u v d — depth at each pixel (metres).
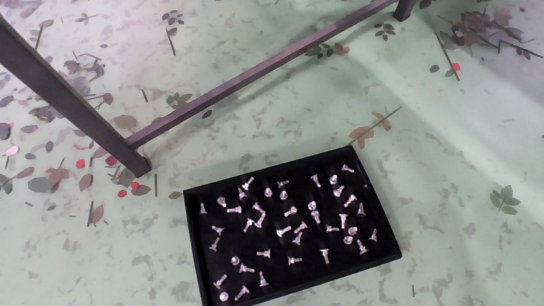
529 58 0.839
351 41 0.889
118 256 0.634
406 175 0.696
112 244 0.646
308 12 0.951
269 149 0.737
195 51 0.890
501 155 0.711
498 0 0.954
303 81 0.827
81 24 0.961
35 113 0.808
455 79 0.816
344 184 0.676
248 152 0.735
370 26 0.915
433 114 0.768
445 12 0.934
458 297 0.580
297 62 0.858
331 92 0.808
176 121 0.650
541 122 0.748
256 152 0.734
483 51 0.858
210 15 0.959
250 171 0.712
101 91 0.835
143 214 0.674
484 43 0.872
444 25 0.909
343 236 0.626
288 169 0.697
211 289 0.588
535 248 0.615
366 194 0.661
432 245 0.625
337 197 0.663
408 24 0.915
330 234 0.628
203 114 0.787
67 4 1.009
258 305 0.586
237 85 0.682
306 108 0.787
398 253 0.584
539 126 0.743
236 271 0.602
